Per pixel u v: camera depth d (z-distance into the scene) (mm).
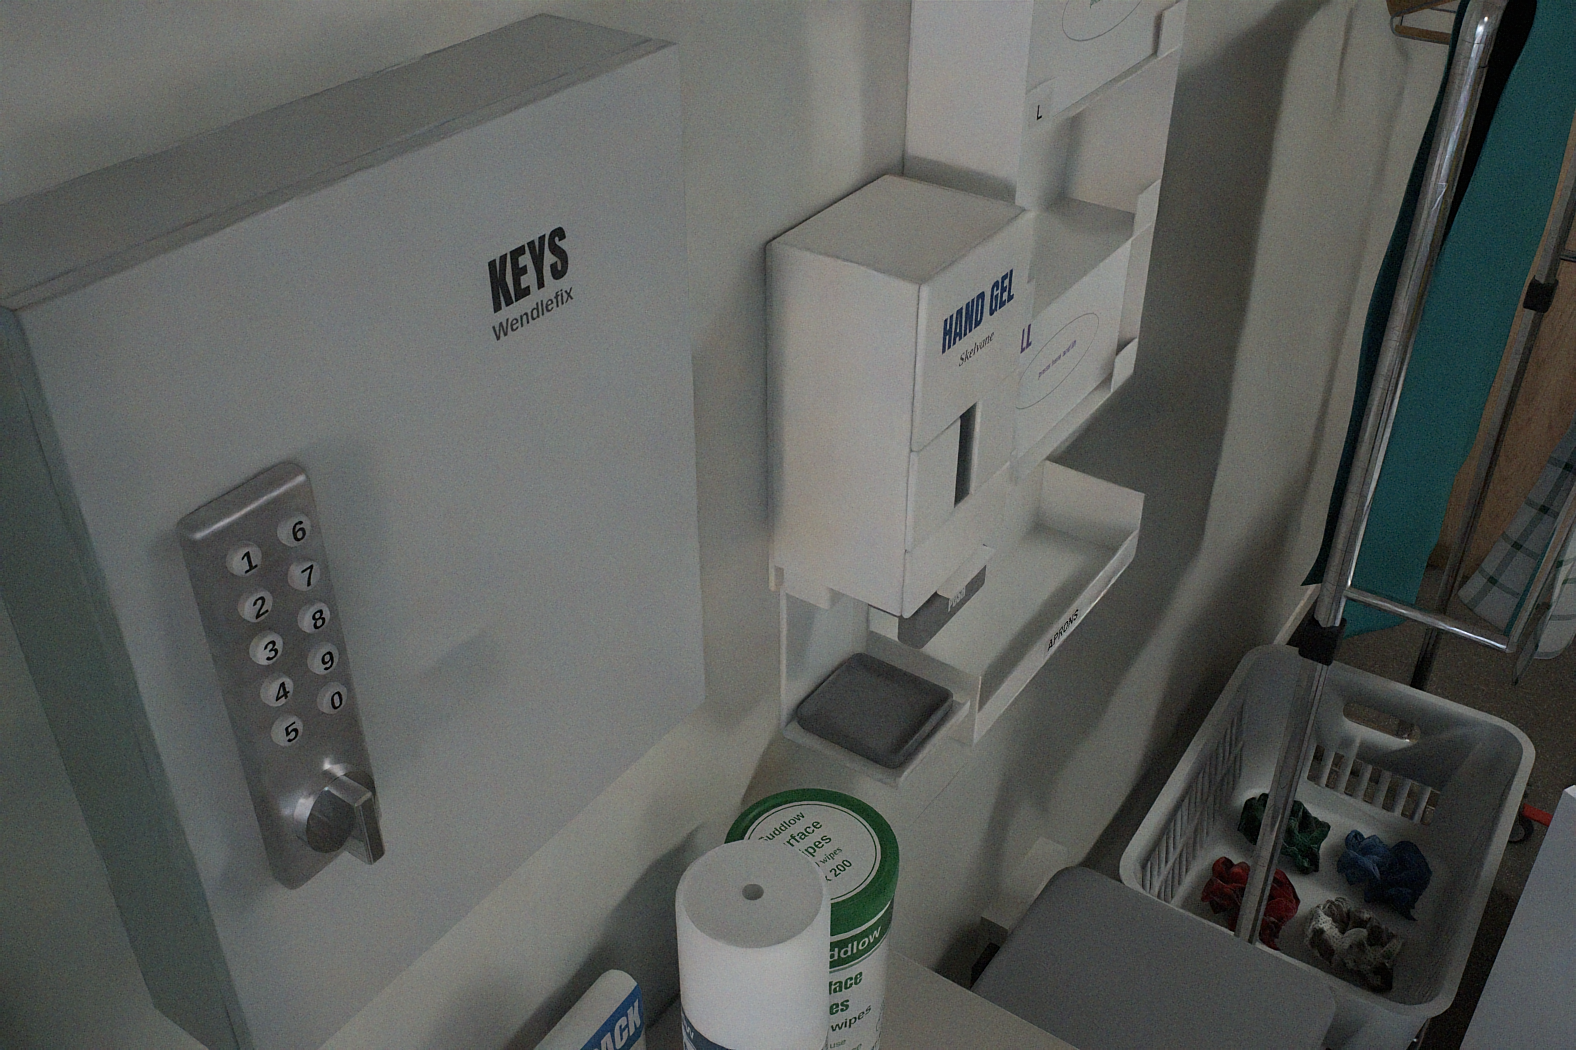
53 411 443
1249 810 2219
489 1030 903
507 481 628
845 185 926
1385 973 2029
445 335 569
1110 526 1363
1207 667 2258
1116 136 1156
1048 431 1168
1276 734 2299
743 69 800
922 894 1494
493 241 574
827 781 1205
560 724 720
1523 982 1679
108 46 501
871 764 1060
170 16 517
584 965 973
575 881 929
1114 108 1146
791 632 1051
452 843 679
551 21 652
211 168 513
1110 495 1347
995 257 872
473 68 600
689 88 767
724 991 809
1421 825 2230
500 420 611
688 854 1044
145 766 535
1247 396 1925
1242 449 1995
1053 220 1165
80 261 452
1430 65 2183
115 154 516
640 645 757
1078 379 1184
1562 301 2641
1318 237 1963
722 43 778
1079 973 1478
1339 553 1352
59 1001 618
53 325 434
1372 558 1421
